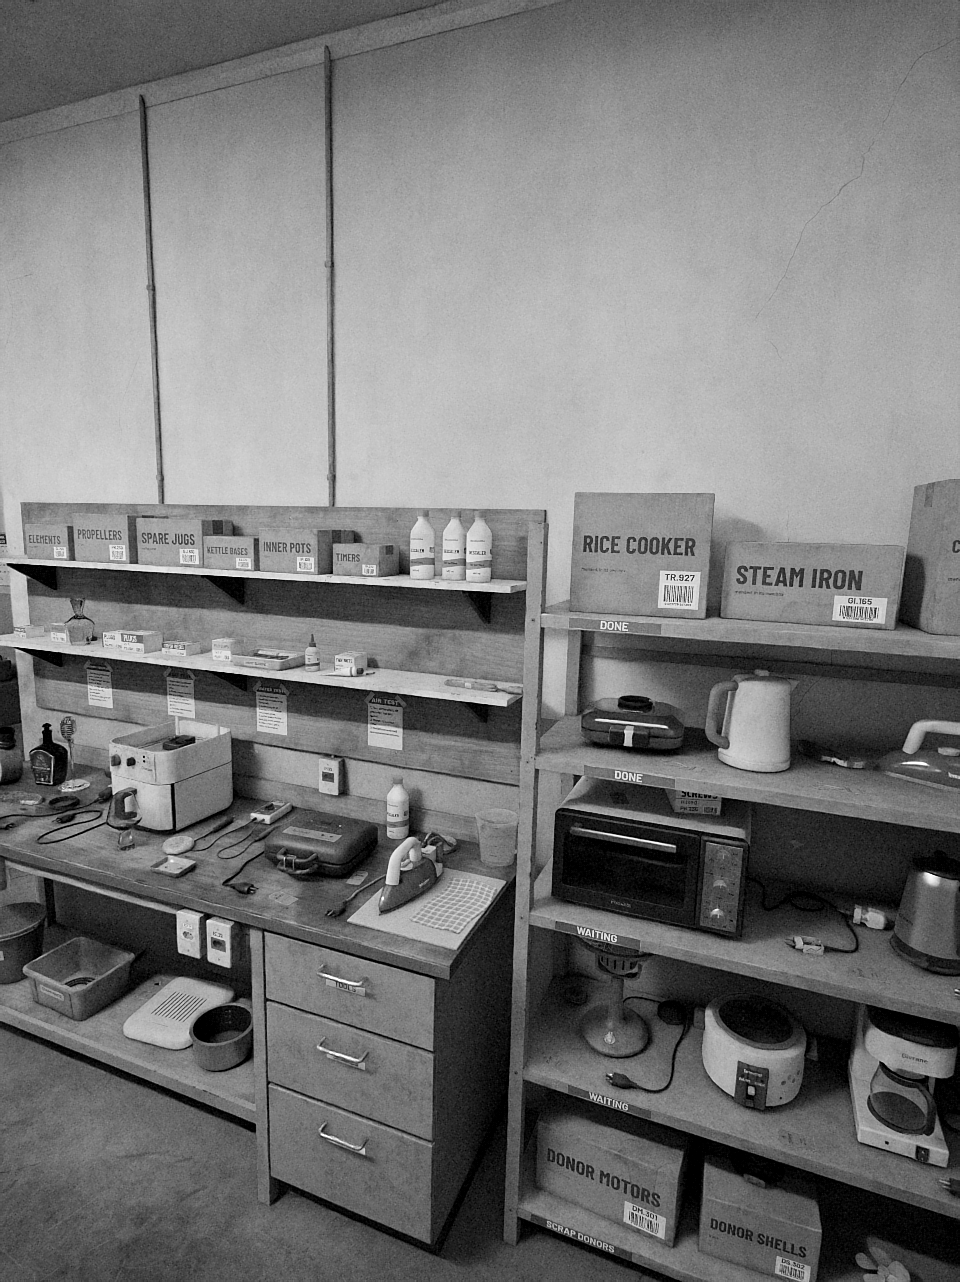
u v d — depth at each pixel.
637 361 1.844
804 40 1.612
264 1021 1.852
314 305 2.168
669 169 1.752
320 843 1.963
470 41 1.885
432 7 1.872
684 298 1.781
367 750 2.306
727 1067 1.675
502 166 1.901
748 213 1.702
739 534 1.812
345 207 2.085
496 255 1.940
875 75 1.573
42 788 2.561
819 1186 1.911
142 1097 2.299
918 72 1.544
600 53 1.773
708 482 1.822
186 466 2.437
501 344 1.970
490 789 2.180
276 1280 1.754
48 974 2.552
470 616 2.103
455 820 2.221
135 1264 1.784
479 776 2.167
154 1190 1.982
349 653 2.197
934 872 1.497
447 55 1.913
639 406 1.858
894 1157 1.541
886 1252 1.739
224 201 2.233
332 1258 1.810
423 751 2.228
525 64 1.842
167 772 2.163
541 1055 1.813
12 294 2.623
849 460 1.697
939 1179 1.491
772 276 1.702
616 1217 1.792
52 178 2.476
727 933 1.582
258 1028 1.863
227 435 2.356
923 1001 1.410
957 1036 1.495
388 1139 1.742
